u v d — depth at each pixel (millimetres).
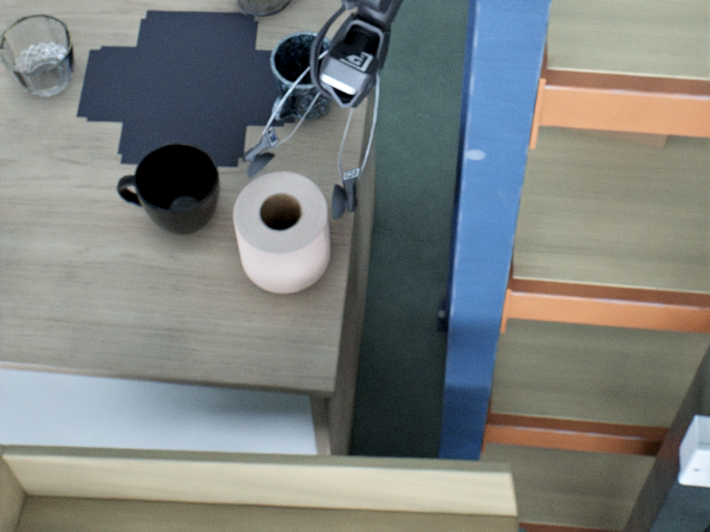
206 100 1738
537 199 1328
